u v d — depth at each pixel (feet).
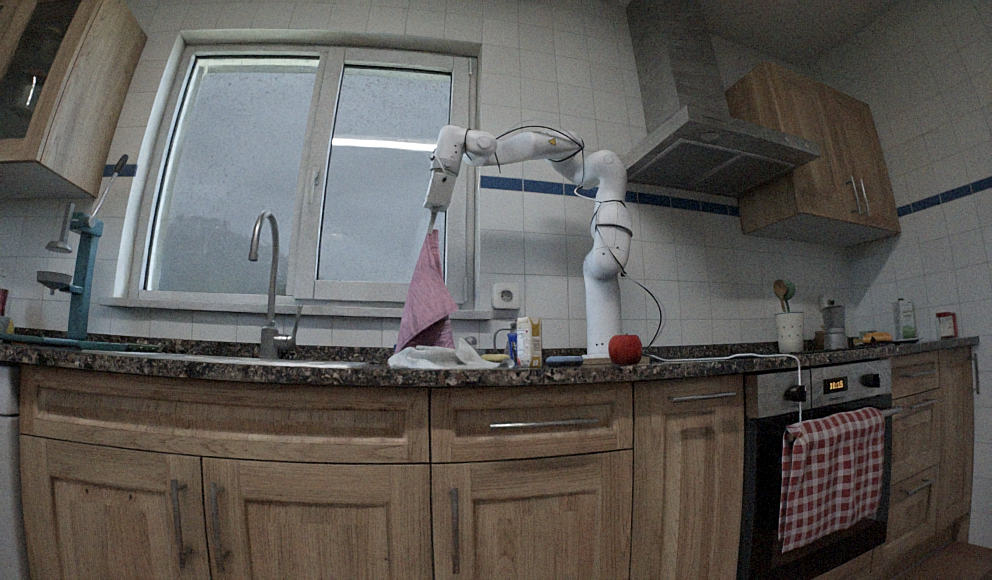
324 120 4.788
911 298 5.101
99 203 3.294
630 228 3.718
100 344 2.525
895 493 3.348
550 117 5.255
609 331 3.757
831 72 6.325
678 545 2.708
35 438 1.842
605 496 2.649
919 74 4.696
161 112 4.325
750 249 5.671
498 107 5.110
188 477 2.082
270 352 3.624
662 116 5.182
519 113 5.162
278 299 4.410
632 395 2.814
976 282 4.112
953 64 4.144
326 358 4.111
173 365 2.069
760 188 5.306
